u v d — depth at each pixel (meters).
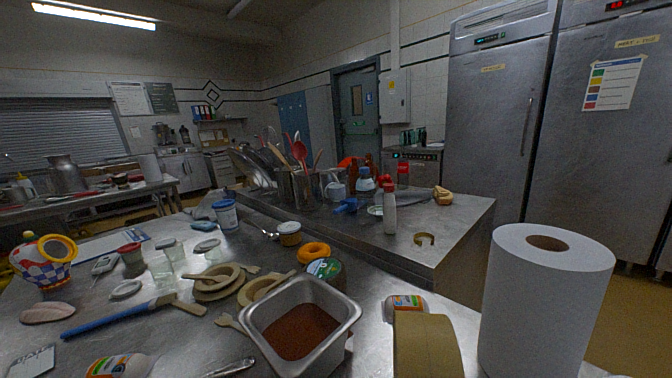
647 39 1.344
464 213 0.846
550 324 0.286
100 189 1.891
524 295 0.295
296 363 0.316
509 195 2.041
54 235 0.707
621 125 1.498
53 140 3.755
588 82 1.544
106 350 0.476
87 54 3.889
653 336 1.265
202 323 0.523
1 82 3.233
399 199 0.995
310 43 4.380
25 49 3.460
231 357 0.439
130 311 0.559
